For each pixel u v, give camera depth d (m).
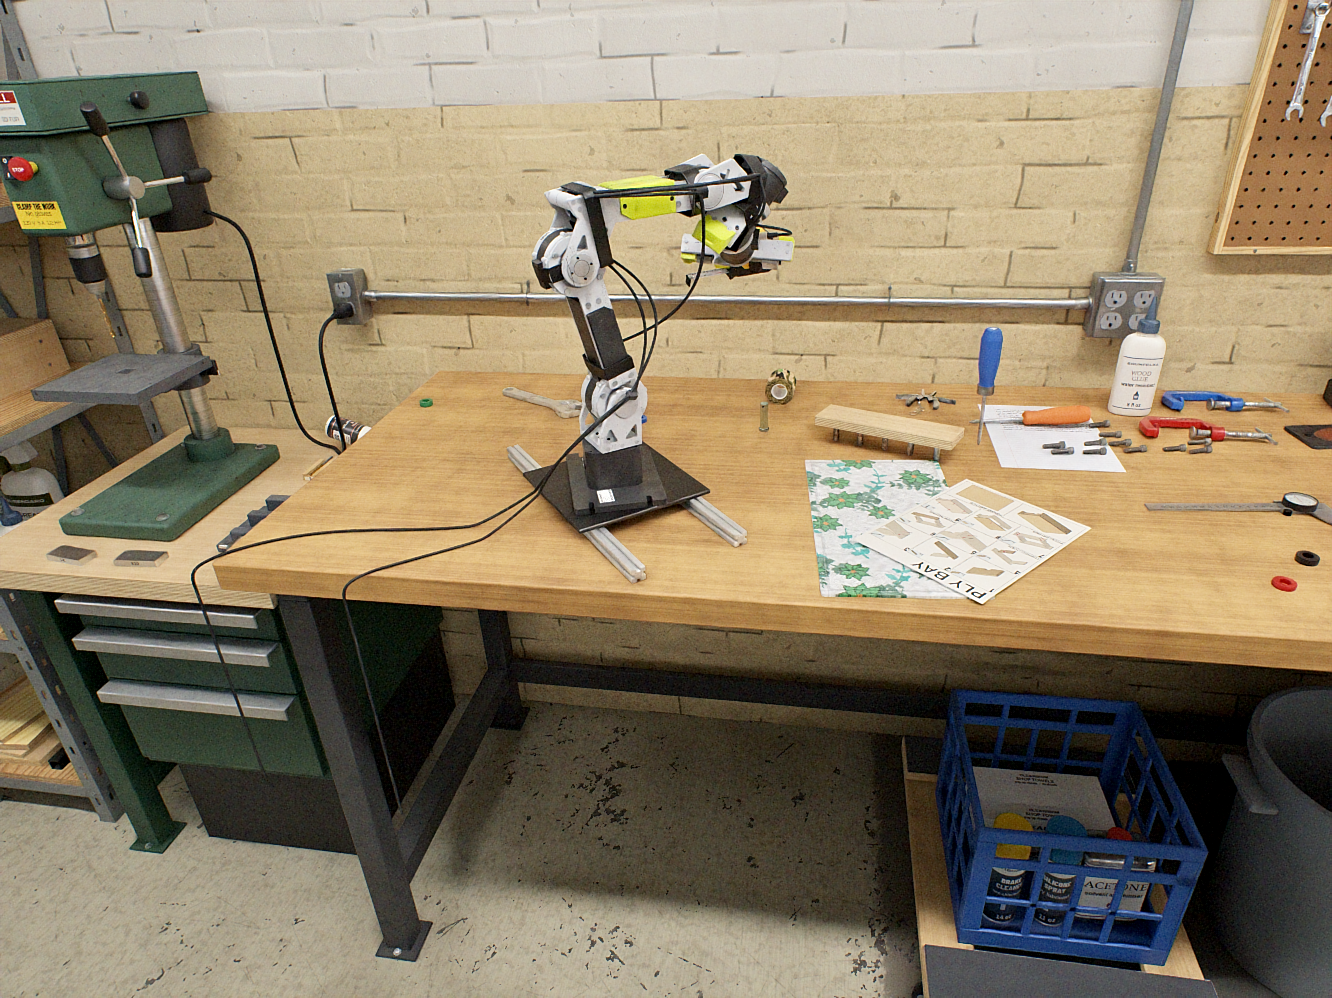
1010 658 1.882
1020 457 1.319
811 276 1.556
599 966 1.552
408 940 1.571
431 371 1.779
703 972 1.535
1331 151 1.311
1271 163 1.332
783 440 1.405
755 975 1.527
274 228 1.685
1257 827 1.420
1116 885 1.332
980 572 1.036
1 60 1.614
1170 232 1.424
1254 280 1.438
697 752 2.009
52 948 1.620
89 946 1.621
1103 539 1.102
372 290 1.692
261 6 1.491
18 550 1.468
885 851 1.749
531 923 1.632
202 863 1.780
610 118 1.484
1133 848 1.285
